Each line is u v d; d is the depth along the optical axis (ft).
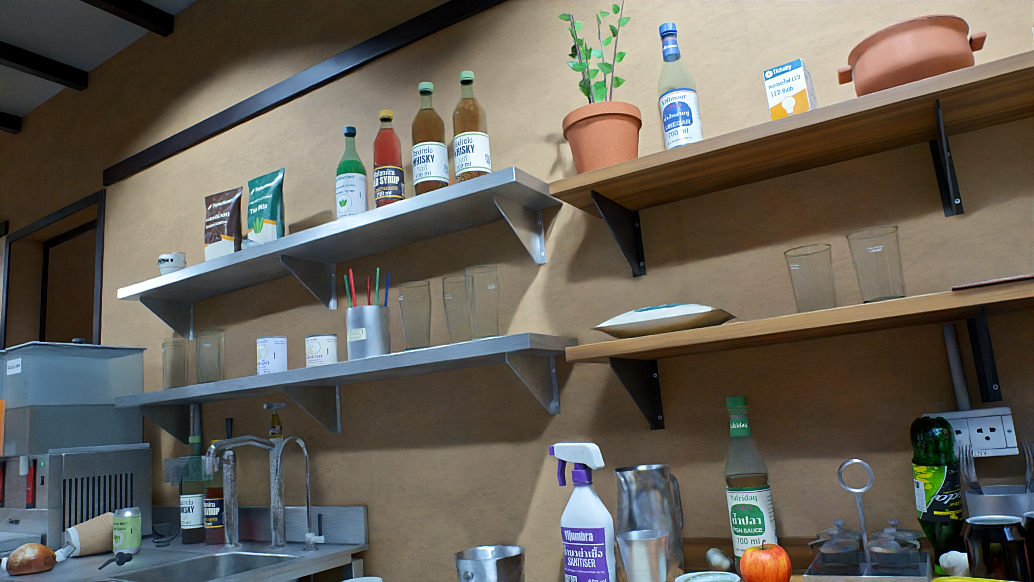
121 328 7.731
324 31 6.468
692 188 4.190
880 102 3.192
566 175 4.885
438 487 5.144
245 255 5.639
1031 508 2.871
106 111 8.546
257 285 6.529
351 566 5.258
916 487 3.318
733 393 4.098
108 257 8.072
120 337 7.721
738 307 4.144
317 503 5.781
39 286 9.952
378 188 5.220
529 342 4.124
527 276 4.955
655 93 4.598
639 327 3.831
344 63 6.188
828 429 3.798
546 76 5.076
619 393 4.480
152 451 7.134
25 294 9.767
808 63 4.090
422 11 5.823
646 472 3.746
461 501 5.022
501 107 5.259
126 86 8.351
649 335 3.868
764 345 4.017
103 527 5.809
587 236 4.740
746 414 3.724
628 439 4.409
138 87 8.189
